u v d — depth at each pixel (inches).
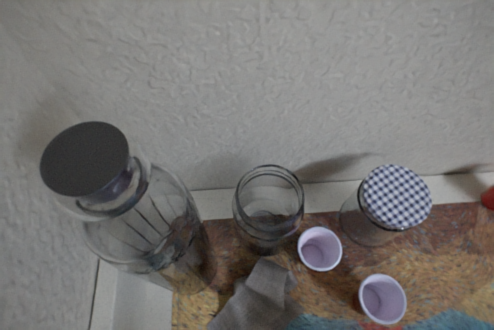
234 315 14.16
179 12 7.82
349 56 9.59
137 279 14.13
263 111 11.82
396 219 12.47
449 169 18.11
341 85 10.79
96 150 5.53
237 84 10.38
